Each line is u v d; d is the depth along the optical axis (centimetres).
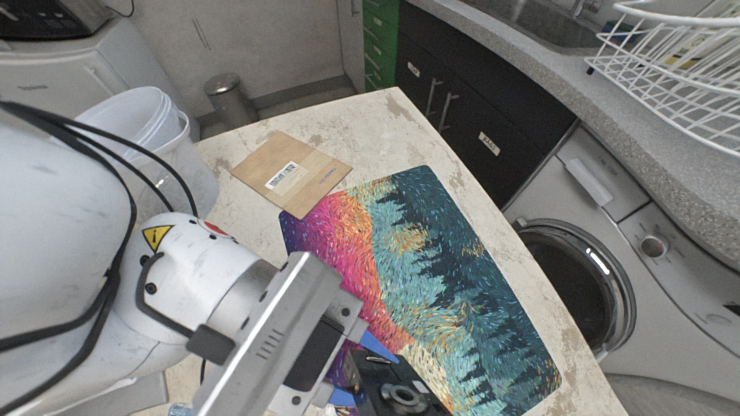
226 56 134.3
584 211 49.2
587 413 24.8
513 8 75.6
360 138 50.2
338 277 11.8
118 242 10.1
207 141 50.7
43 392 8.1
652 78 42.1
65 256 7.3
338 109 55.4
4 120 71.0
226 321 13.3
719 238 23.5
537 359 28.8
